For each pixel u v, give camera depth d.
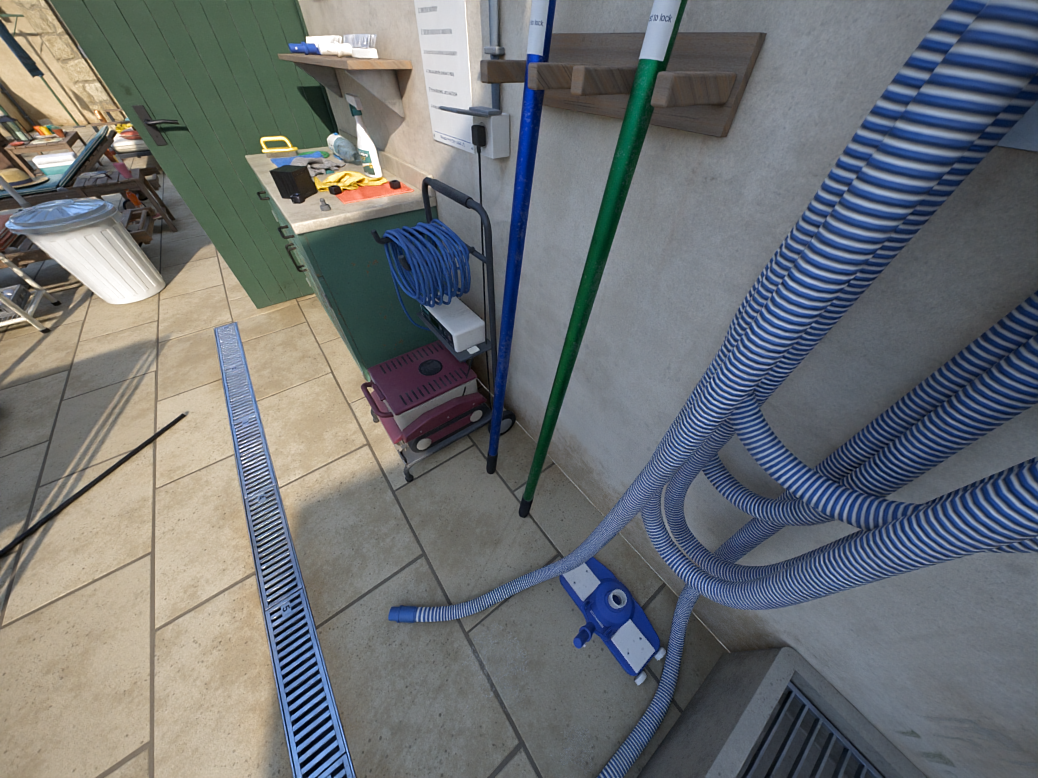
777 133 0.407
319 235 1.089
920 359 0.393
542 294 0.964
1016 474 0.229
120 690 0.904
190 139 1.577
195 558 1.145
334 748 0.899
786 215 0.436
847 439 0.493
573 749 0.850
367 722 0.876
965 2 0.178
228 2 1.405
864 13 0.316
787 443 0.571
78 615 1.020
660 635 1.023
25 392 1.660
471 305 1.421
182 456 1.425
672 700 0.921
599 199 0.662
